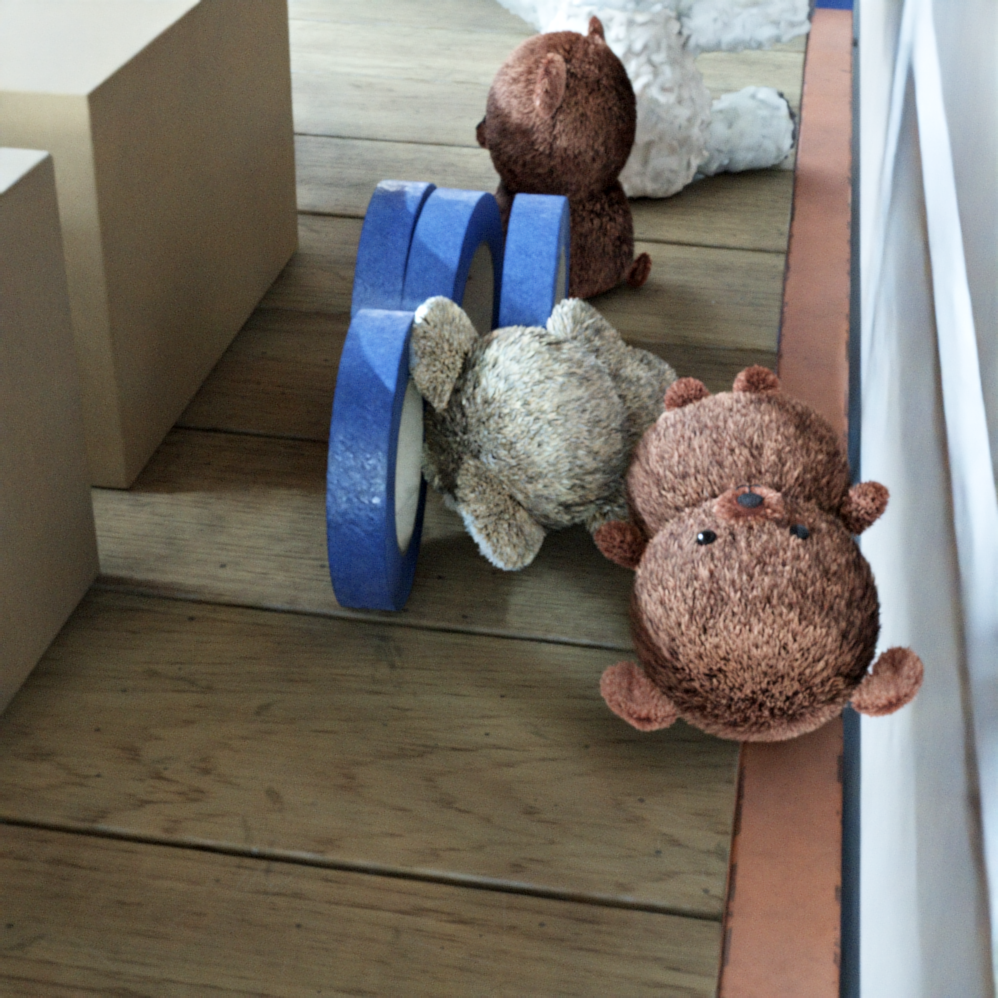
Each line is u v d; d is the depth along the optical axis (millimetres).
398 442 803
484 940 608
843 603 664
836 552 675
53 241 712
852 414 2125
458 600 789
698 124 1190
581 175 1025
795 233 1177
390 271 839
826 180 1266
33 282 697
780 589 659
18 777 678
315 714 716
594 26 1057
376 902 623
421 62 1499
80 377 839
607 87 1018
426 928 612
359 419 704
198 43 903
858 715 1496
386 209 855
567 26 1182
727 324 1049
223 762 688
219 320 985
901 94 1793
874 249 2009
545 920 617
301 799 670
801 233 1177
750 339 1032
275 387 967
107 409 845
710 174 1260
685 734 708
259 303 1065
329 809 665
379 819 661
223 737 702
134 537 831
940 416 1063
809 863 645
